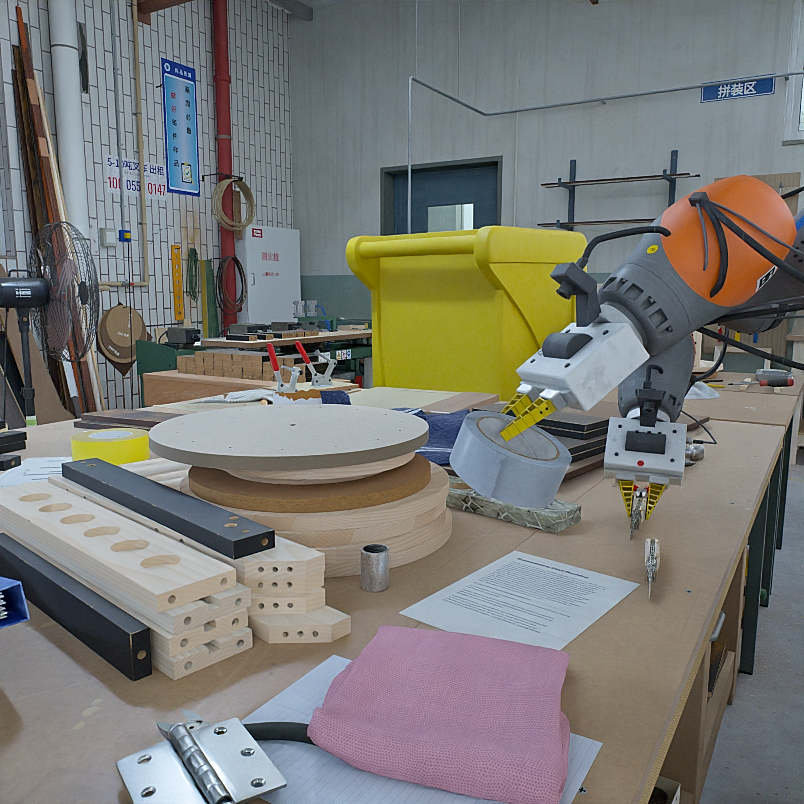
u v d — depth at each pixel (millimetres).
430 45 5944
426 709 556
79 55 4894
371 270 3198
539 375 735
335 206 6646
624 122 5228
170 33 5519
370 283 3209
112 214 5215
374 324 3274
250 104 6307
